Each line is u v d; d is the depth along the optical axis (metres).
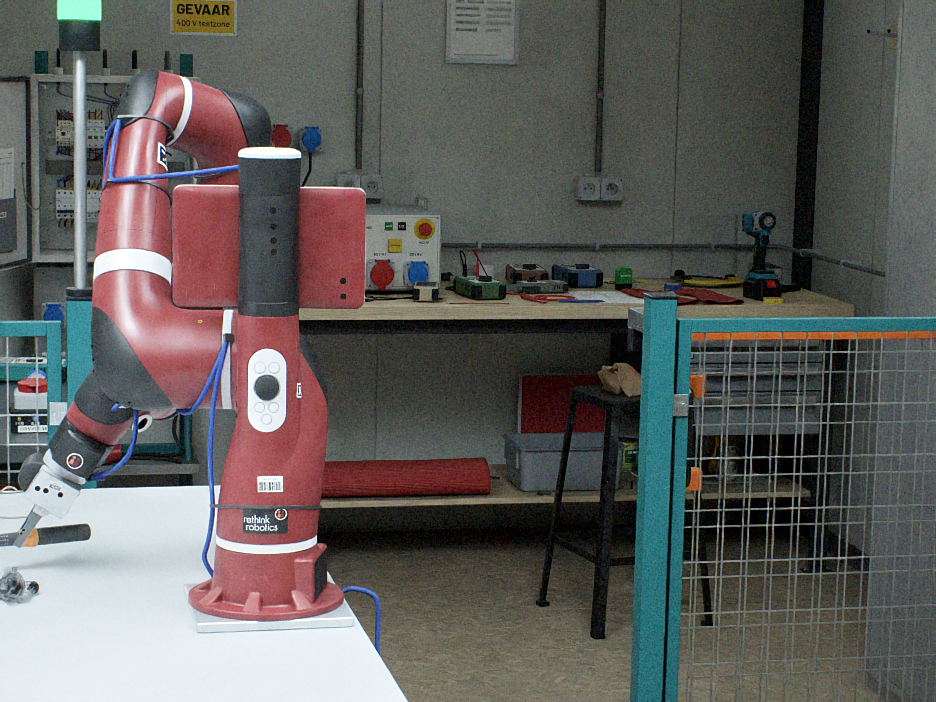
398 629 5.582
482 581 6.113
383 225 6.103
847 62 6.395
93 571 2.919
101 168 6.189
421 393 6.688
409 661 5.289
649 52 6.674
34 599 2.764
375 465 6.192
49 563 2.959
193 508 3.336
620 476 6.378
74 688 2.384
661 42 6.678
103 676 2.432
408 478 6.174
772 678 5.213
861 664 5.353
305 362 2.725
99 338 2.726
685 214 6.782
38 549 3.040
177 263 2.681
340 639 2.608
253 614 2.634
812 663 5.352
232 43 6.397
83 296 3.486
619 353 6.604
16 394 4.167
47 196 6.205
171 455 6.344
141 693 2.371
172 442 6.545
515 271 6.380
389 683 2.430
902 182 4.900
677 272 6.698
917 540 4.831
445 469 6.213
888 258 4.985
